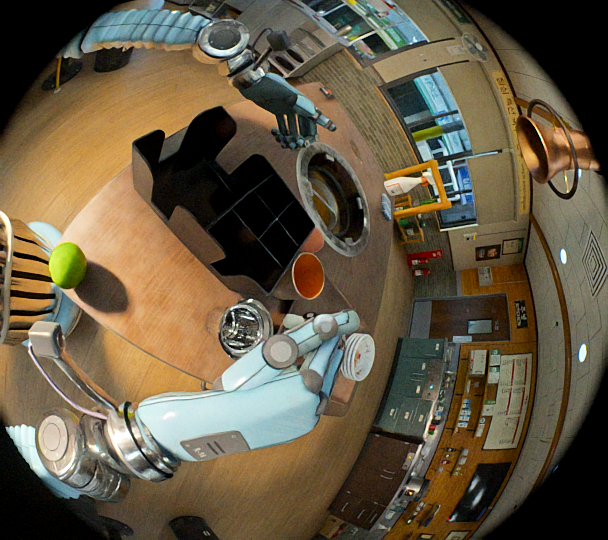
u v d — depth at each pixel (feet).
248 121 1.181
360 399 6.550
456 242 9.442
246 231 0.779
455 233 9.030
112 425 0.202
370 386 7.153
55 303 0.998
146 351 0.700
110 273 0.621
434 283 11.887
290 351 0.394
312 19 2.348
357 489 5.066
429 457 5.490
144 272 0.736
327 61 4.739
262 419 0.313
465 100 3.467
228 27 0.288
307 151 1.612
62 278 0.360
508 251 7.401
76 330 1.602
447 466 4.396
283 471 3.731
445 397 7.225
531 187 3.955
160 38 0.208
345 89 5.689
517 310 6.396
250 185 0.974
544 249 3.850
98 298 0.571
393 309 9.212
